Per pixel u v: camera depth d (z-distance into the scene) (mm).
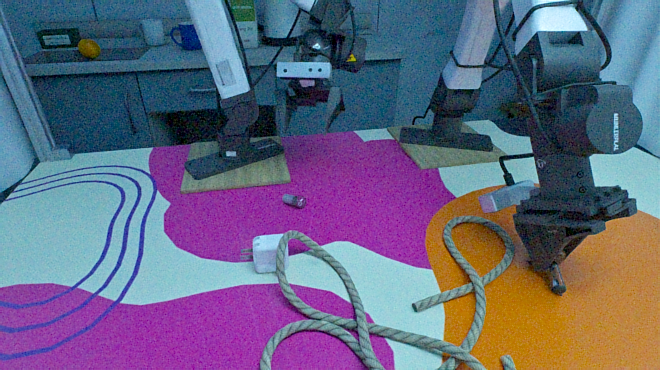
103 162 802
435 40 1991
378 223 617
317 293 490
